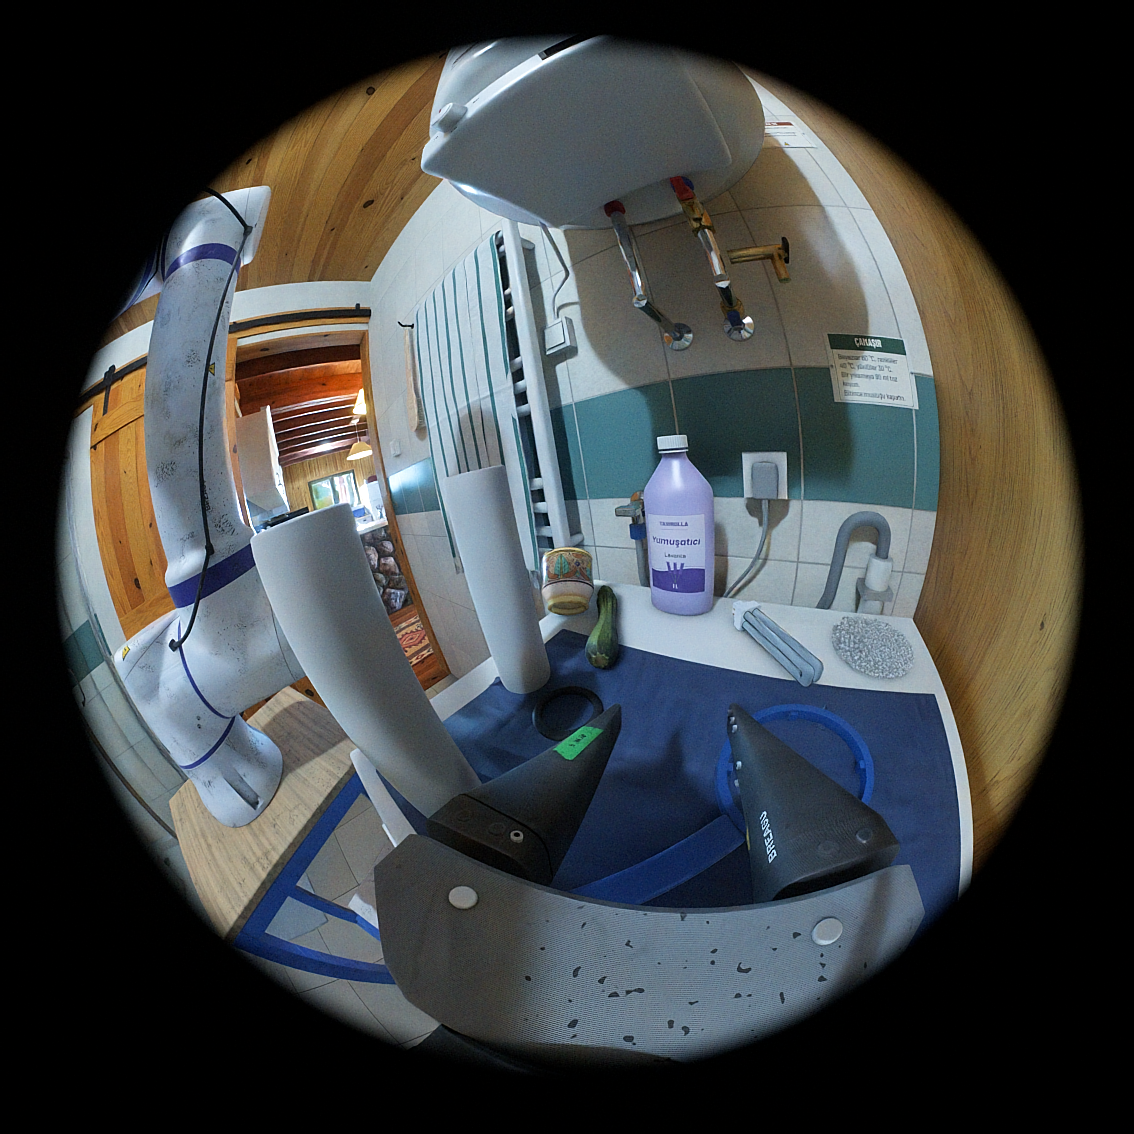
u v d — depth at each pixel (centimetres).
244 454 138.6
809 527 35.1
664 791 17.3
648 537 41.1
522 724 26.6
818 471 31.5
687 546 36.6
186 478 11.1
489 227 43.6
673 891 9.5
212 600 15.0
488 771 21.3
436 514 102.2
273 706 35.0
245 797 12.9
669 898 9.0
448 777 15.2
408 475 108.0
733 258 16.9
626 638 38.3
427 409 67.8
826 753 14.6
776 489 32.6
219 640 15.6
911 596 24.9
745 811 6.1
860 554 30.4
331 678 10.4
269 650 21.2
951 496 15.0
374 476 581.1
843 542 29.5
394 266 73.0
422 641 203.4
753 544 41.9
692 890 9.2
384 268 78.0
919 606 23.3
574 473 58.8
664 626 39.2
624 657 34.5
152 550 29.6
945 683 12.6
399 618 247.8
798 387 28.9
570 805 6.7
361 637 11.5
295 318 64.5
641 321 38.7
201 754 9.6
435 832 5.1
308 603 9.4
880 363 18.7
